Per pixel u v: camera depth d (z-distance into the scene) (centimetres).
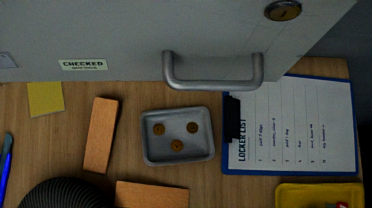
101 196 60.9
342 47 76.3
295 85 77.7
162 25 29.4
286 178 72.2
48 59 34.8
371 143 168.6
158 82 74.5
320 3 26.3
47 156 67.6
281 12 27.0
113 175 68.3
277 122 74.9
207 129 71.5
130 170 69.0
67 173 67.3
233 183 70.7
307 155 73.7
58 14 26.5
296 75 78.6
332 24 29.6
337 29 67.7
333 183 70.0
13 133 67.9
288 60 37.7
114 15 27.4
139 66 38.1
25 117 69.1
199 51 34.9
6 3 24.1
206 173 70.6
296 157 73.3
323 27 30.2
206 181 70.2
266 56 36.5
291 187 68.9
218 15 28.1
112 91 72.8
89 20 27.9
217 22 29.3
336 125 76.4
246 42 33.2
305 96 77.3
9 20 26.6
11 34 28.9
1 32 28.4
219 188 70.1
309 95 77.5
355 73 93.2
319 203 71.2
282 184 68.7
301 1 26.1
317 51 78.5
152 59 36.4
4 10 25.0
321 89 78.3
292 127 75.0
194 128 72.2
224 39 32.4
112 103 68.1
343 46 75.7
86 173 67.7
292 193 71.1
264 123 74.4
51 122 69.5
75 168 67.7
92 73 39.4
